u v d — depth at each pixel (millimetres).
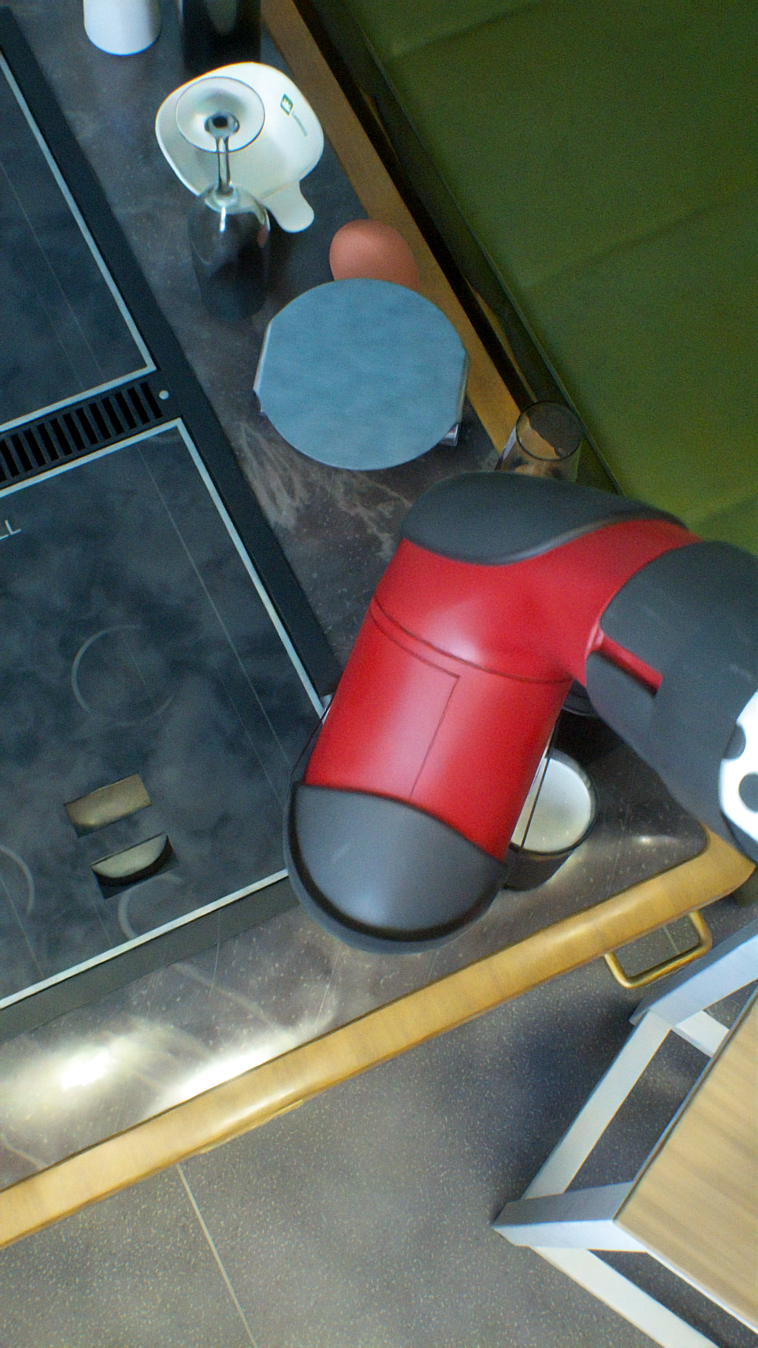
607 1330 1791
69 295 1295
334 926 656
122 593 1223
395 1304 1789
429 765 637
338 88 1362
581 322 1674
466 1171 1834
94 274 1301
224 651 1213
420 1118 1848
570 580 575
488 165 1720
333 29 1822
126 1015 1130
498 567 598
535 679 631
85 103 1346
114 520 1240
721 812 532
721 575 549
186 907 1156
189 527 1241
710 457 1634
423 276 1312
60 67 1355
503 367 1905
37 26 1366
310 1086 1121
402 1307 1788
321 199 1329
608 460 1638
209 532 1241
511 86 1748
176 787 1181
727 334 1671
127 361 1280
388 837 642
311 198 1329
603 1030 1887
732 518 1622
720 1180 1090
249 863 1167
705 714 520
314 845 655
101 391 1271
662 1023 1756
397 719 636
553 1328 1789
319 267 1310
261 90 1317
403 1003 1141
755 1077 1111
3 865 1159
